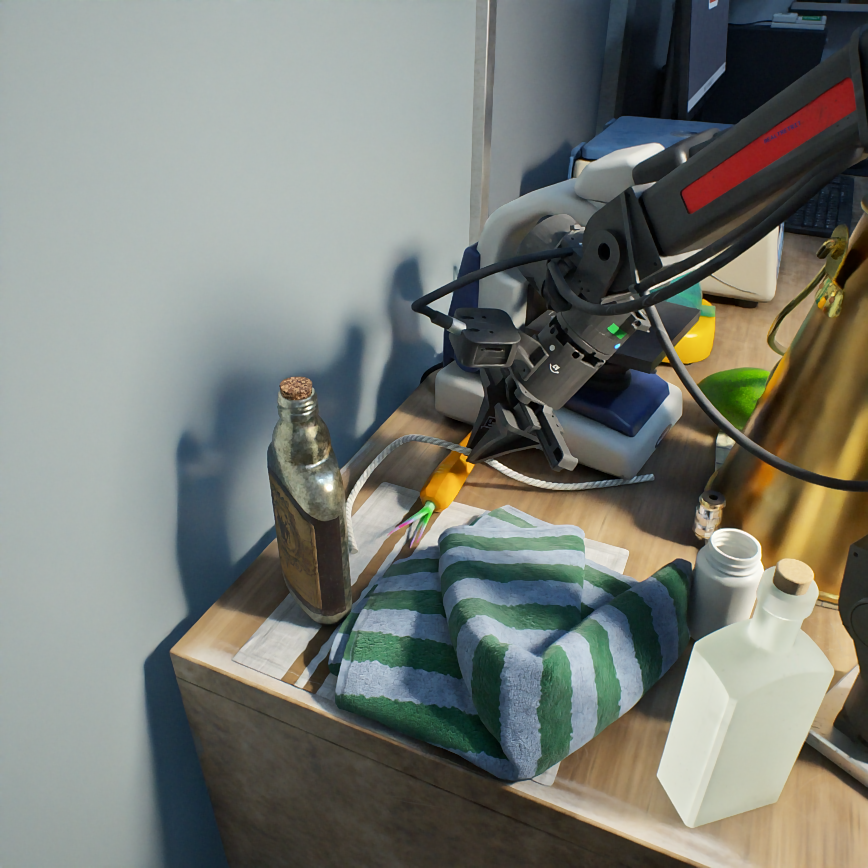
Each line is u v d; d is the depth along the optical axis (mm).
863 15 2068
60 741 527
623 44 1481
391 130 767
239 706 571
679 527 697
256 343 636
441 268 973
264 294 630
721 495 651
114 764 589
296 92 607
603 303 565
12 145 393
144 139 474
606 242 538
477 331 591
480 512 713
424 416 858
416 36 769
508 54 1018
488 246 756
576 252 590
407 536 683
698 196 475
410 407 875
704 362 971
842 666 563
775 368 715
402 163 805
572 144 1430
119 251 476
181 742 668
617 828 459
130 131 462
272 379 670
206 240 549
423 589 581
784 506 615
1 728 476
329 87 648
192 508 606
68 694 524
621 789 481
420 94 807
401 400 951
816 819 464
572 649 482
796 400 599
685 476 763
